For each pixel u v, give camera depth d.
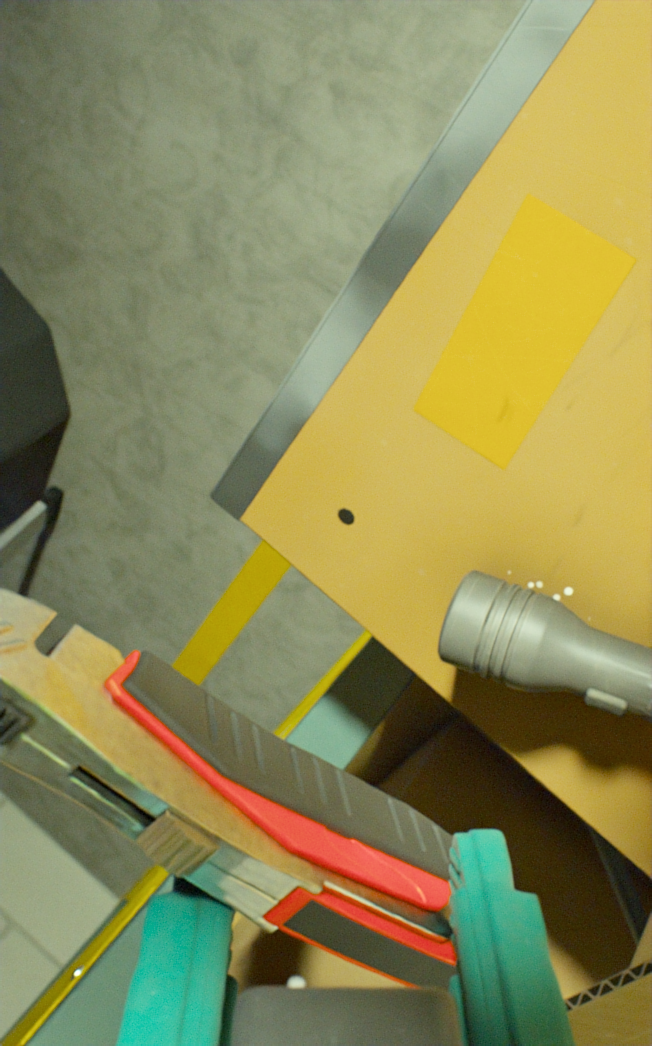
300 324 1.634
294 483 0.575
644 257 0.438
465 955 0.225
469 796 0.931
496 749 0.975
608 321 0.457
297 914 0.241
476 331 0.487
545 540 0.519
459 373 0.500
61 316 1.850
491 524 0.529
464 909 0.236
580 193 0.439
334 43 1.417
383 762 1.052
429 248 0.480
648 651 0.500
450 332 0.493
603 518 0.500
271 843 0.238
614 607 0.518
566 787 0.582
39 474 2.054
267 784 0.245
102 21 1.560
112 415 1.898
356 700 0.772
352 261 1.547
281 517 0.590
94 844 2.541
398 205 0.477
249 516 0.600
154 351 1.789
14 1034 1.711
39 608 0.237
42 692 0.216
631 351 0.458
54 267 1.808
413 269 0.488
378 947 0.252
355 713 0.765
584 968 0.883
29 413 1.844
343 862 0.249
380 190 1.479
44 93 1.662
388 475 0.544
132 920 0.615
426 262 0.483
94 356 1.856
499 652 0.505
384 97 1.418
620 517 0.495
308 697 1.763
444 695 0.593
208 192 1.606
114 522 2.018
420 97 1.396
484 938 0.228
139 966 0.222
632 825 0.572
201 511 1.902
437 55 1.362
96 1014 0.574
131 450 1.914
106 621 2.157
